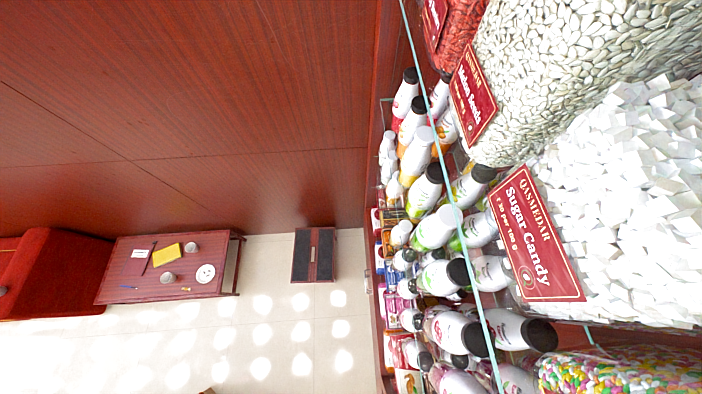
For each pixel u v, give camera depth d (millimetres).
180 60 608
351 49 613
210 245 1717
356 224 1983
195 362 1670
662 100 117
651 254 106
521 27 163
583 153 135
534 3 155
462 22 257
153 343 1717
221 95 714
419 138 417
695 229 90
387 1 467
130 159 966
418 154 448
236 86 689
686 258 96
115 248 1707
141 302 1747
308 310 1810
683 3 114
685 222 92
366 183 1251
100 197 1241
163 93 693
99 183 1116
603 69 143
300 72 663
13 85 637
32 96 672
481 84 210
